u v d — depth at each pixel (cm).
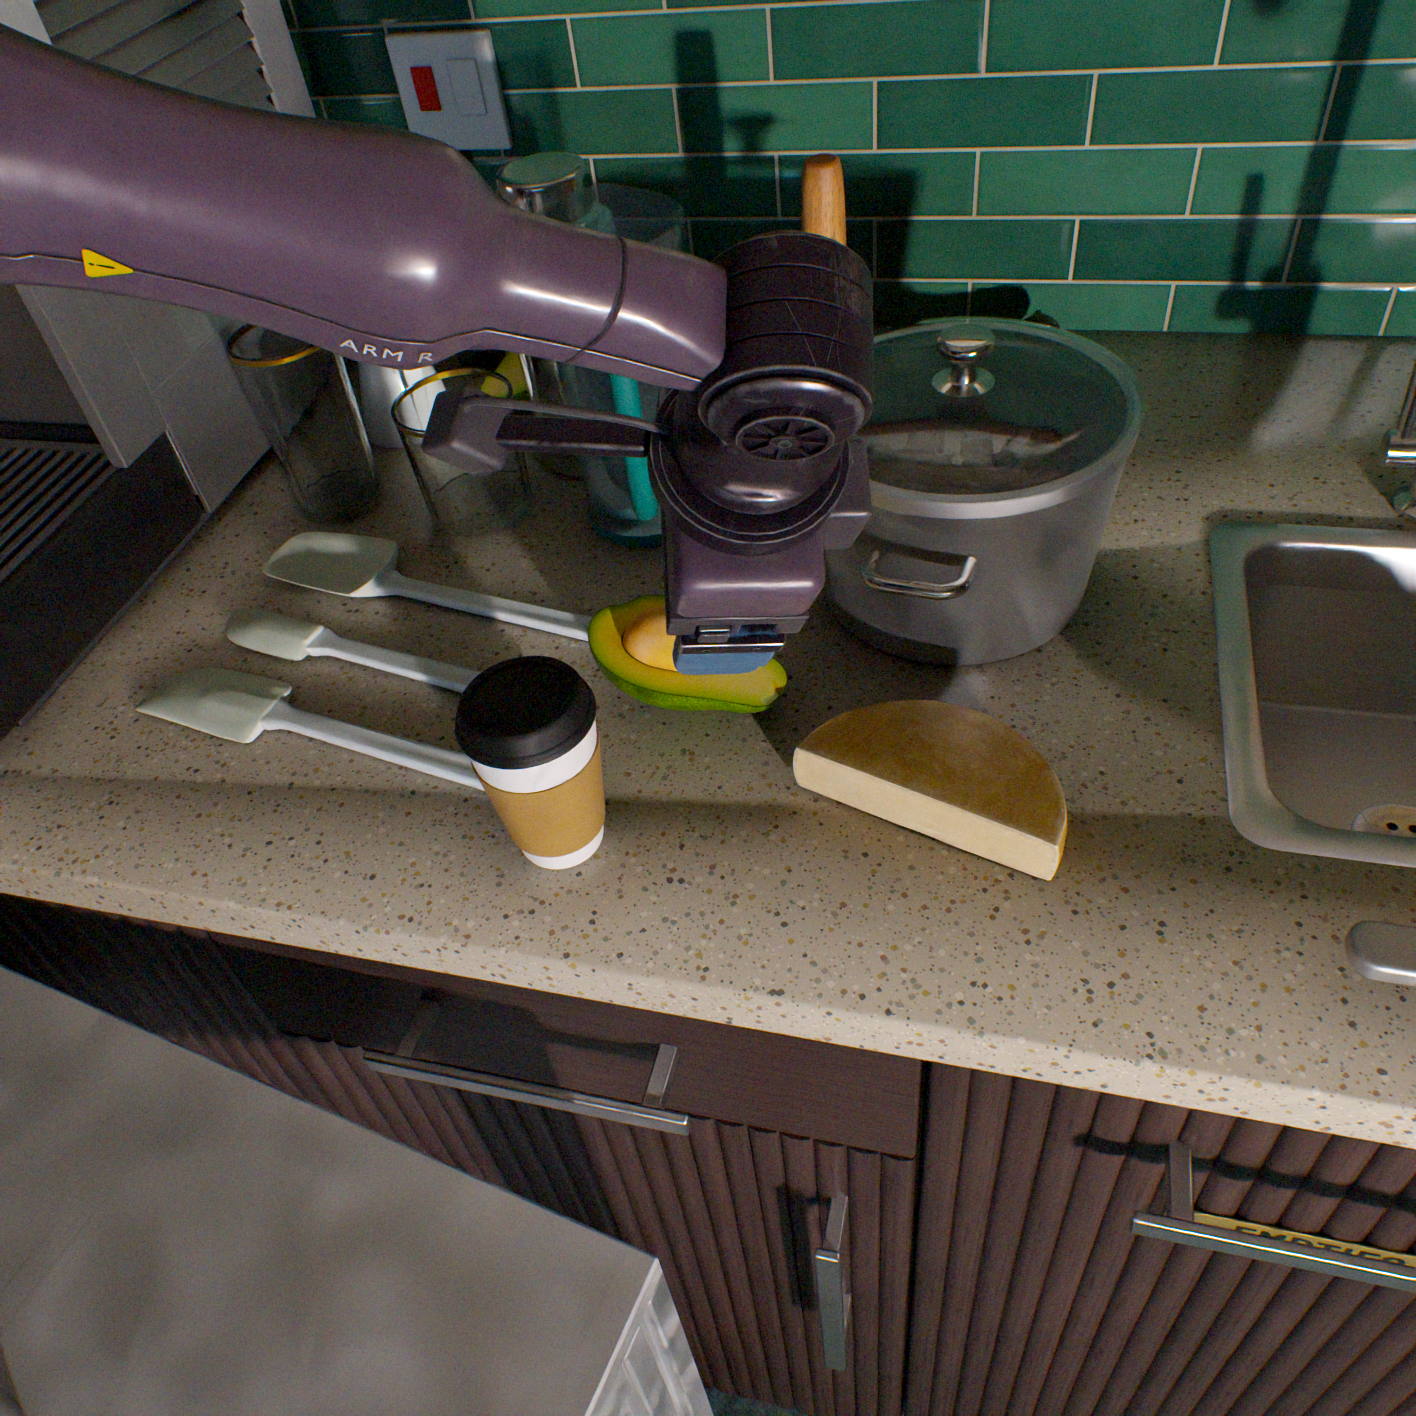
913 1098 60.5
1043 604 63.5
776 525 39.2
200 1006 76.9
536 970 56.4
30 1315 52.6
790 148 87.6
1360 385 82.1
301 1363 49.9
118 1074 61.0
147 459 77.9
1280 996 50.0
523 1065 70.2
